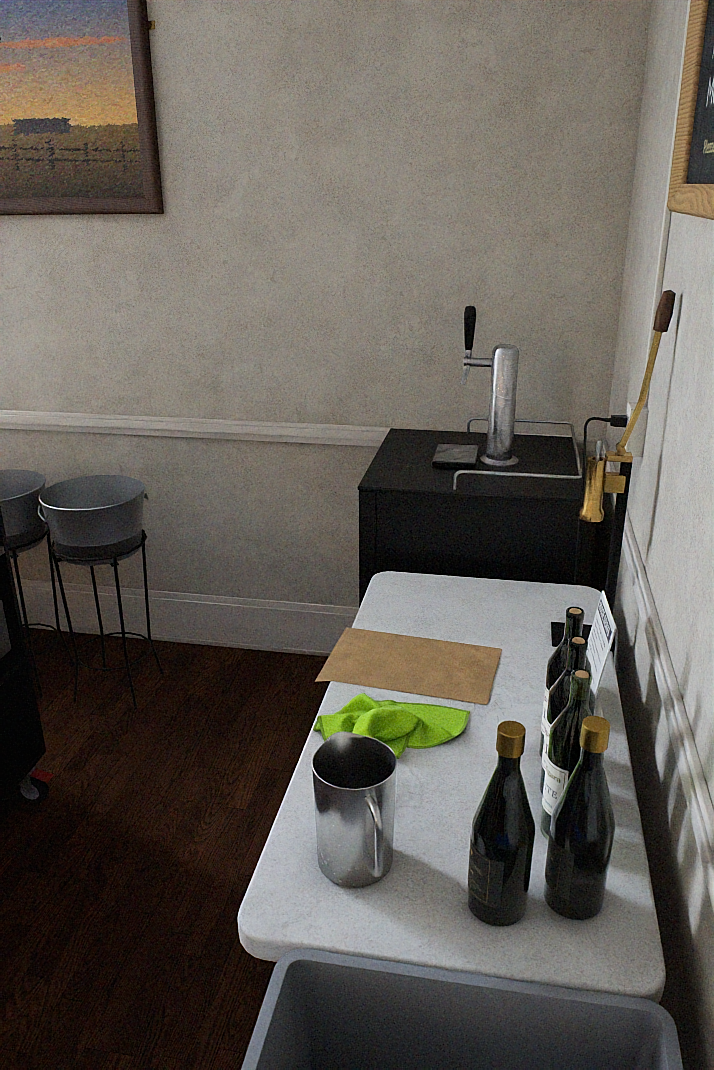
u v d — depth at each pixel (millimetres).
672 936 1305
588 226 2520
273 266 2738
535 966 1114
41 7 2544
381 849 1152
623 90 2364
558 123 2427
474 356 2733
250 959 1985
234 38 2494
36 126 2687
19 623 2319
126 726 2847
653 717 1602
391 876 1263
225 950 2009
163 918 2098
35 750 2478
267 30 2469
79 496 2904
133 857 2290
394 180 2569
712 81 1374
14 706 2436
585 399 2721
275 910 1204
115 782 2580
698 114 1477
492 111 2446
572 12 2312
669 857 1371
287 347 2835
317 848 1268
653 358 1656
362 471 2959
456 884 1248
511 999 1064
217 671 3168
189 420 2988
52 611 3428
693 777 1194
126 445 3088
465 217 2574
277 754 2707
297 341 2821
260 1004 1874
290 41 2470
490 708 1668
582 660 1331
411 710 1660
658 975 1098
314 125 2549
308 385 2873
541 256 2577
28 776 2436
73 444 3126
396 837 1339
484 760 1518
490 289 2643
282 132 2573
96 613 3391
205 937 2044
